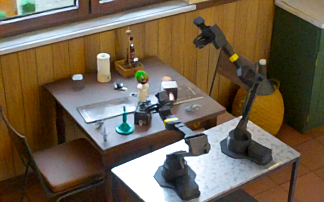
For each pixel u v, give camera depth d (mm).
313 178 4402
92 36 4024
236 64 3218
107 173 3505
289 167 4506
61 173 3645
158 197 3098
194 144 2876
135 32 4188
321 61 4546
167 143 4734
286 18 4665
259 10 4701
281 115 4699
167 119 3105
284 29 4716
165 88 3720
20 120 4015
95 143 3418
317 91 4675
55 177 3613
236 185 3196
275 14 4759
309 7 4586
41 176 3476
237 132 3367
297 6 4591
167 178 3184
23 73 3877
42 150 3840
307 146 4732
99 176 3691
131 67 4050
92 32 3968
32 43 3779
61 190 3591
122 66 4050
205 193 3130
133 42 4215
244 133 3433
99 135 3460
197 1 4350
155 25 4251
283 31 4732
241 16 4631
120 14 4157
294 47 4673
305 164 4540
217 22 4532
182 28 4386
